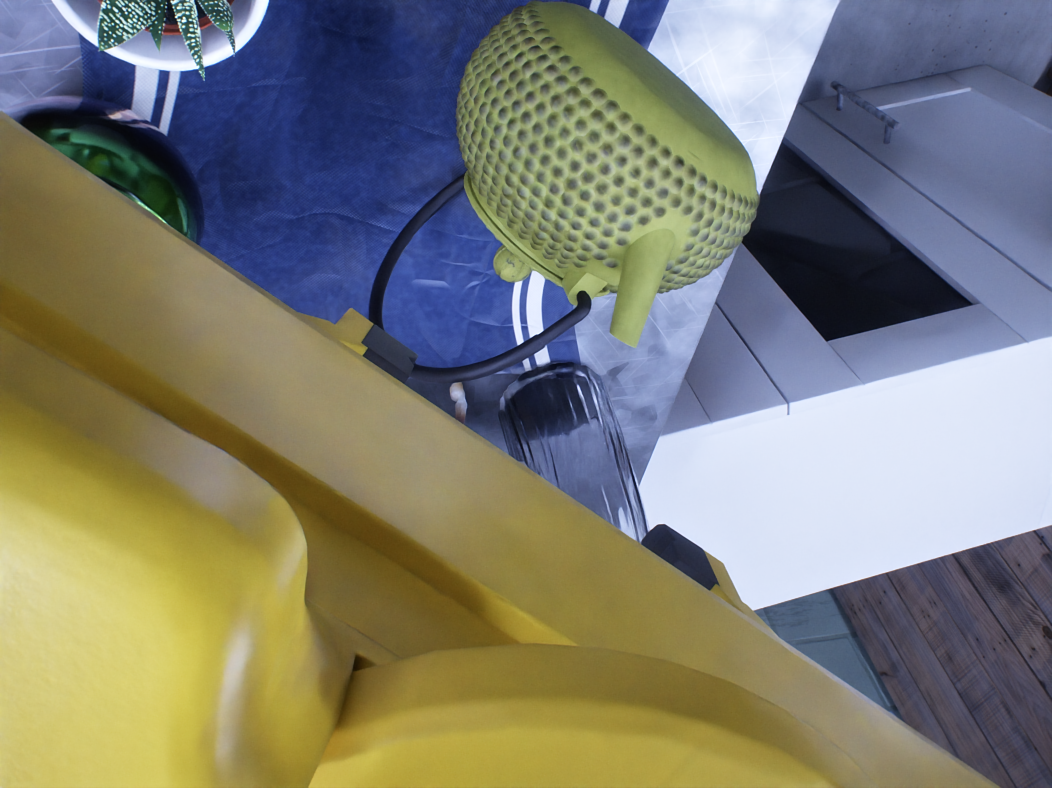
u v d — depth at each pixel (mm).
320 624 56
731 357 1038
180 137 444
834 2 490
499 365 392
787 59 506
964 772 120
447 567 76
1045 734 1693
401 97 461
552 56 355
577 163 349
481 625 76
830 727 102
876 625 2155
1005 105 1516
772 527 1073
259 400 79
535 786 51
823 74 1598
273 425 77
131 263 86
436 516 82
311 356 95
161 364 73
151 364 72
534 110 353
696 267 390
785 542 1096
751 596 1140
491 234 533
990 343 1005
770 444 991
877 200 1299
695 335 638
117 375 71
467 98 385
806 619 2262
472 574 77
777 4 482
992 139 1431
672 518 1021
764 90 516
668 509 1010
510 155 362
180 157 403
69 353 70
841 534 1114
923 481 1095
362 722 51
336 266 519
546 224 369
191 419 72
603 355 627
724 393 987
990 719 1819
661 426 697
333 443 81
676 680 55
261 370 85
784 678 106
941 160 1379
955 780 115
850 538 1123
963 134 1457
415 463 89
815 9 489
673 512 1015
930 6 1562
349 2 422
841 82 1620
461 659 55
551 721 50
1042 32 1661
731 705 55
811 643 2206
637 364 643
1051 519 1208
